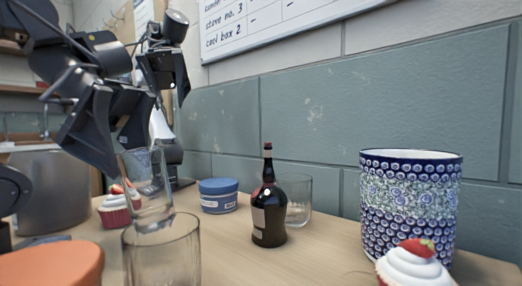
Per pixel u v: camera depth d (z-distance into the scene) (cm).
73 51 32.2
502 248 31.4
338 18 42.6
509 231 30.8
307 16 46.7
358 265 29.0
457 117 33.3
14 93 157.4
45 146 130.9
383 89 39.4
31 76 168.5
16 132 163.6
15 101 162.8
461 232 34.0
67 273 16.0
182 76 49.2
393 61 38.1
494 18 30.4
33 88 153.5
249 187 63.5
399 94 37.9
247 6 57.6
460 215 33.9
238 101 64.1
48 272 16.2
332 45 44.9
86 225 42.7
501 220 31.2
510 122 30.0
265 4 53.7
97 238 37.5
